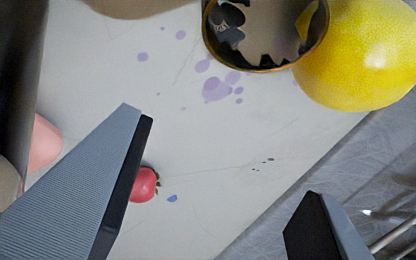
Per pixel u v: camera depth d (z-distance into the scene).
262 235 0.463
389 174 0.424
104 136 0.069
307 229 0.080
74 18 0.290
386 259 0.529
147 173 0.374
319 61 0.254
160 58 0.314
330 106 0.273
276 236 0.468
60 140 0.336
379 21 0.248
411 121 0.369
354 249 0.073
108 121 0.073
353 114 0.363
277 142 0.378
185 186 0.409
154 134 0.363
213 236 0.465
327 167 0.397
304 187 0.414
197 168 0.394
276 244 0.478
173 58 0.315
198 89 0.335
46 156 0.331
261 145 0.380
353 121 0.368
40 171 0.383
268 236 0.467
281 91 0.342
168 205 0.426
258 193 0.423
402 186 0.438
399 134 0.378
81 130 0.355
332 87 0.258
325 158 0.393
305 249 0.078
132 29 0.298
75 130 0.354
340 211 0.084
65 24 0.292
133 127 0.076
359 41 0.247
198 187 0.411
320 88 0.262
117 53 0.309
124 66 0.317
